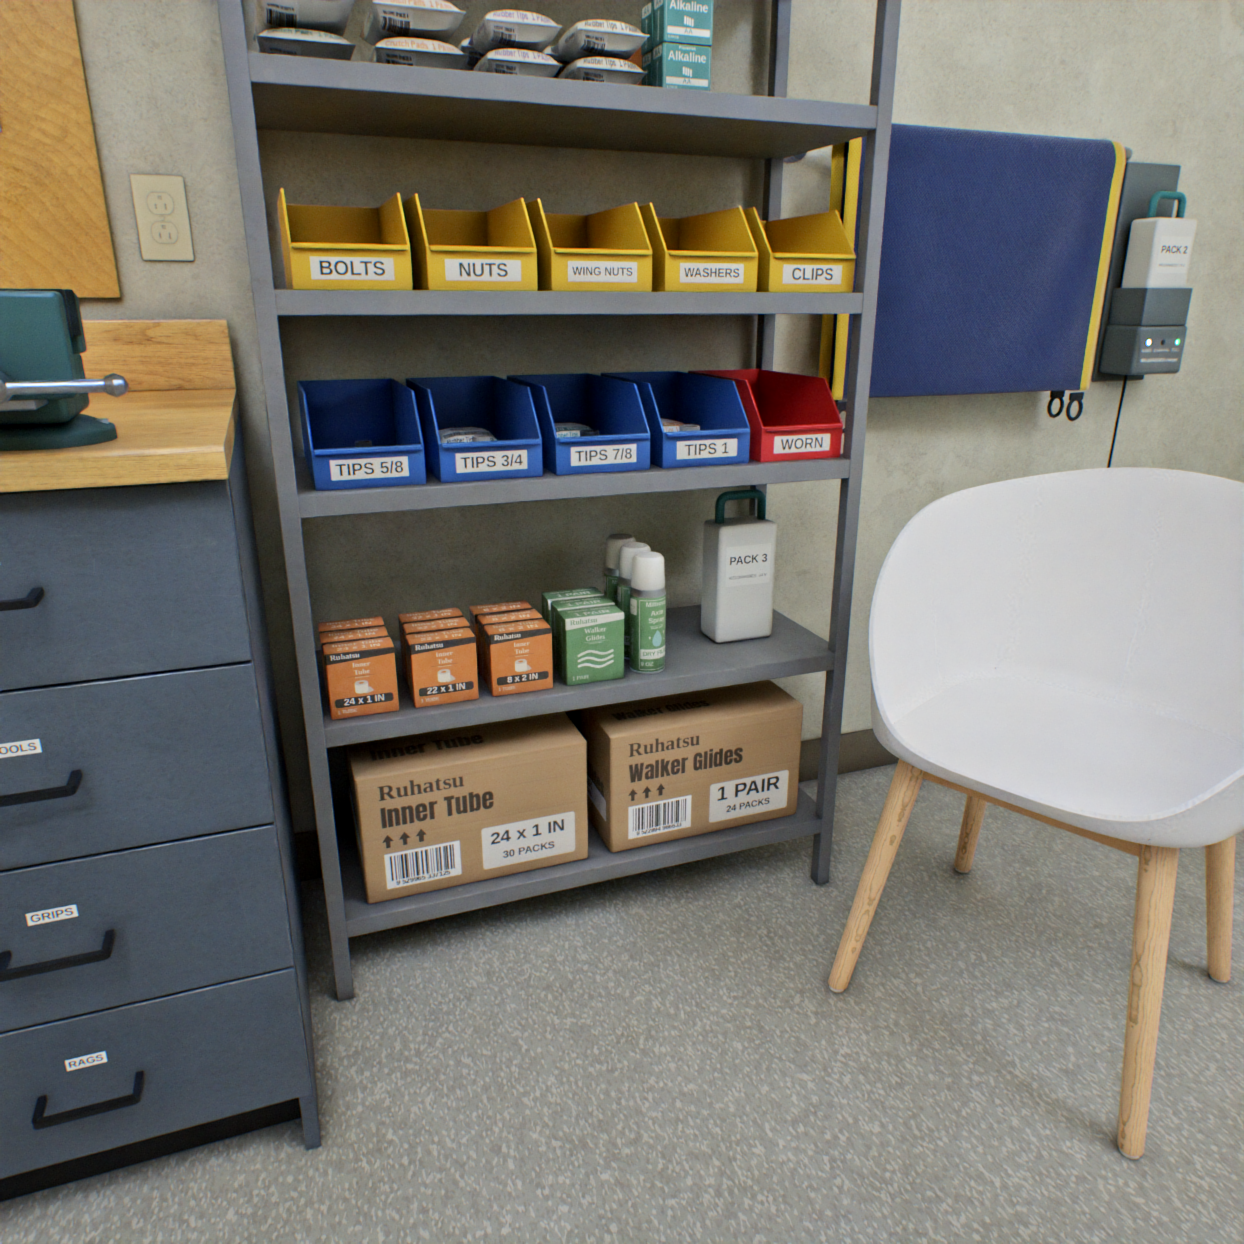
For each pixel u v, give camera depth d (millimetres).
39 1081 1009
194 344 1369
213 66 1312
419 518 1608
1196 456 2231
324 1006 1423
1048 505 1531
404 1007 1421
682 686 1485
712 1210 1105
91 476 830
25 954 963
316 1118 1172
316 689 1272
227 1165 1161
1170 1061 1323
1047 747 1321
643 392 1421
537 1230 1081
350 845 1592
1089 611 1514
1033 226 1747
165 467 849
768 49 1581
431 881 1461
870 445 1892
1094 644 1509
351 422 1471
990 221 1711
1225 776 1242
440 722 1354
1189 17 1857
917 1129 1214
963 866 1746
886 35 1282
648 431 1362
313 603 1587
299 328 1452
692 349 1694
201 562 909
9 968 961
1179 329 1962
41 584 865
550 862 1530
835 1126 1218
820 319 1767
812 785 2074
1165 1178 1147
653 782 1555
